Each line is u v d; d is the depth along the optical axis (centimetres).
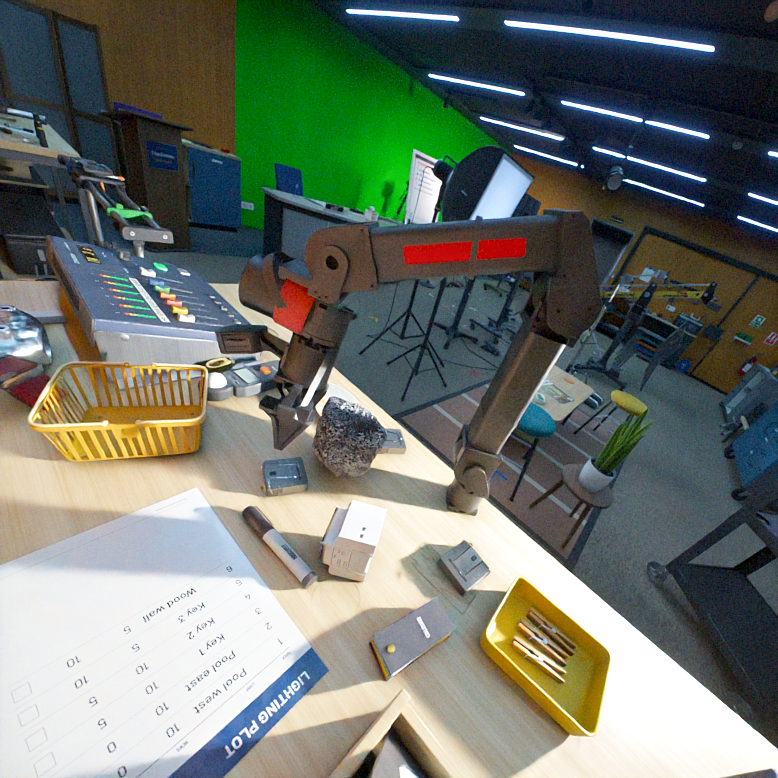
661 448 330.2
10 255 180.7
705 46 203.1
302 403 36.3
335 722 29.0
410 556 45.1
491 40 316.7
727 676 144.6
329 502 47.6
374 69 470.4
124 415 46.9
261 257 33.7
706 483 300.6
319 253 30.4
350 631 35.3
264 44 369.0
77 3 261.1
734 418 443.6
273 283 32.7
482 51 347.0
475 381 308.1
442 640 37.2
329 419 45.9
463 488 51.2
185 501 40.3
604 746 34.1
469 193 199.1
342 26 411.8
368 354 279.6
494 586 45.6
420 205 538.7
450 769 24.7
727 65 216.1
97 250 65.5
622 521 212.2
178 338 55.4
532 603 44.3
